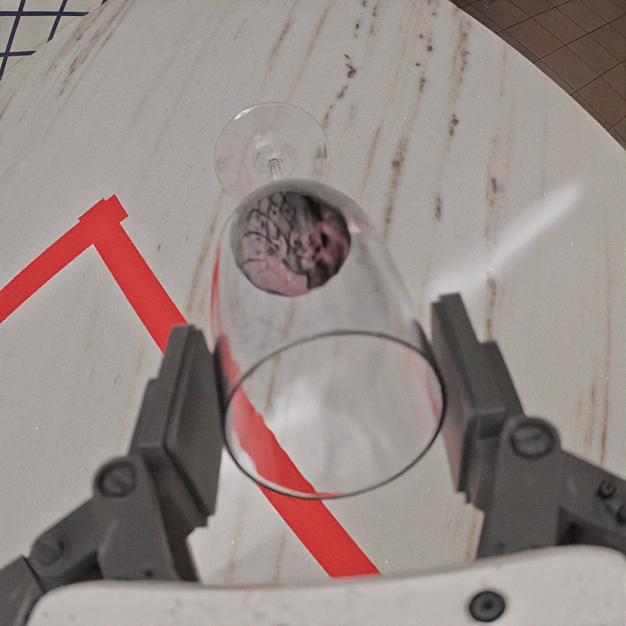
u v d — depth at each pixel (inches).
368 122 18.71
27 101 21.14
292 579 14.69
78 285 18.00
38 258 18.51
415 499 15.05
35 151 20.08
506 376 4.25
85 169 19.41
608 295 16.12
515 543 2.83
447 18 20.04
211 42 20.69
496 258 16.85
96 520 3.37
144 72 20.59
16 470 16.32
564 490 3.27
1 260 18.72
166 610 2.52
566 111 18.24
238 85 19.77
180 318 17.26
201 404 4.68
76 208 18.93
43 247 18.62
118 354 17.14
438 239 17.20
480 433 3.74
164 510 3.81
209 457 4.69
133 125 19.76
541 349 15.89
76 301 17.84
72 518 3.64
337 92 19.22
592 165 17.50
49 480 16.14
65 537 3.47
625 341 15.63
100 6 22.67
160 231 18.24
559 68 52.72
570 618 2.07
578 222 16.93
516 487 3.16
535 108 18.37
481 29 19.74
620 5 55.96
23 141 20.37
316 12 20.67
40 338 17.59
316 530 15.05
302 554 14.89
